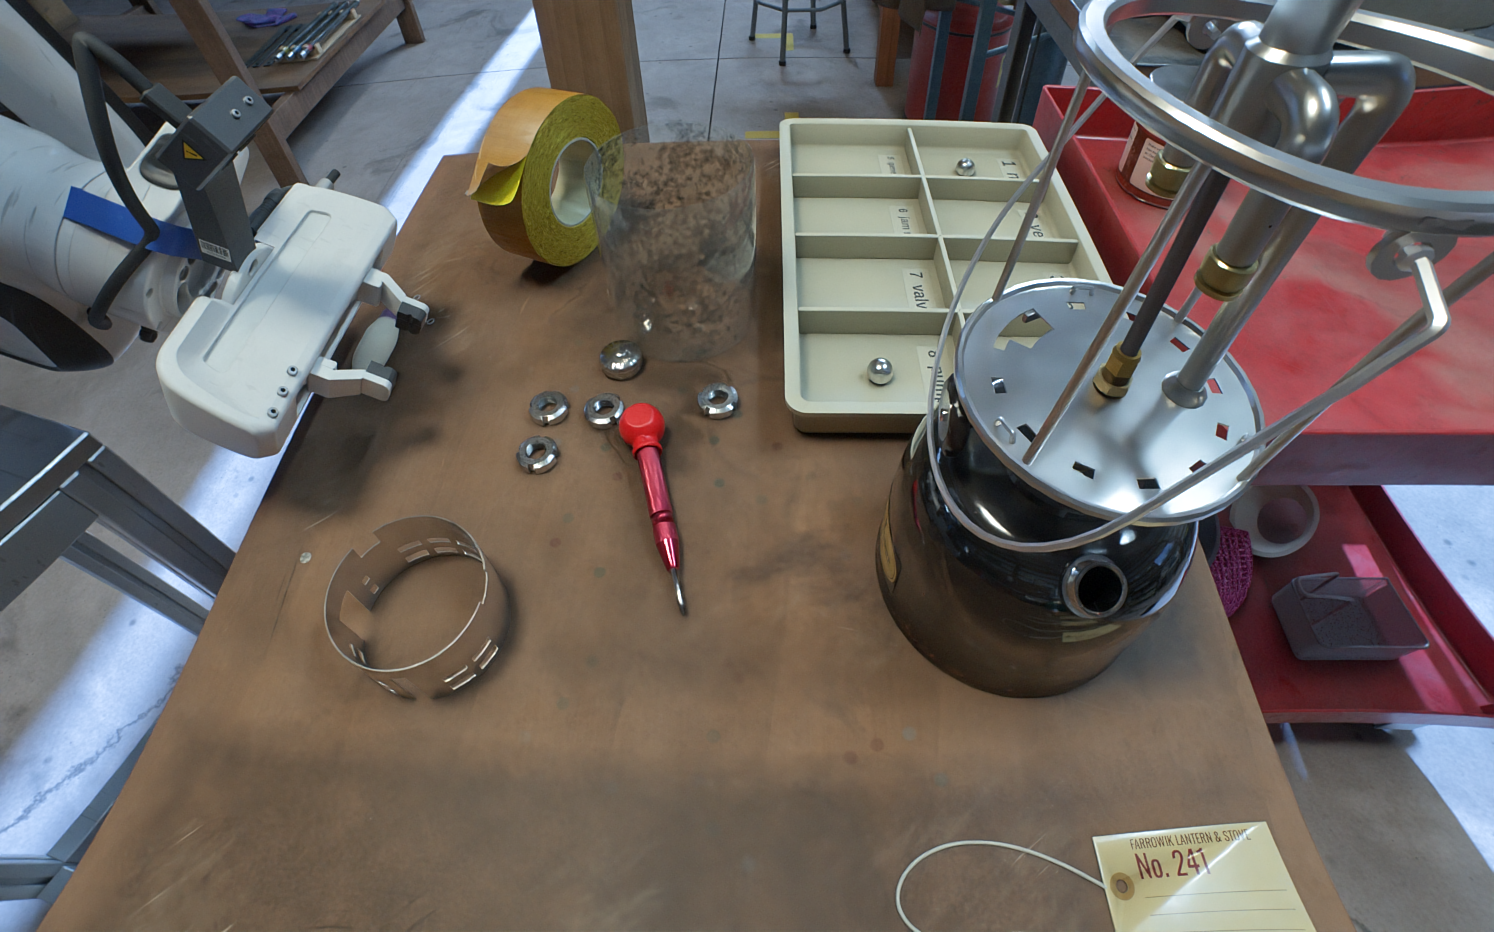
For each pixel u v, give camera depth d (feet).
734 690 1.182
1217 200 0.647
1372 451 1.287
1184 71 1.870
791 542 1.352
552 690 1.192
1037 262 1.807
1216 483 0.789
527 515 1.412
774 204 2.023
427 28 9.932
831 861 1.006
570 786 1.091
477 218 2.060
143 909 0.984
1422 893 2.988
